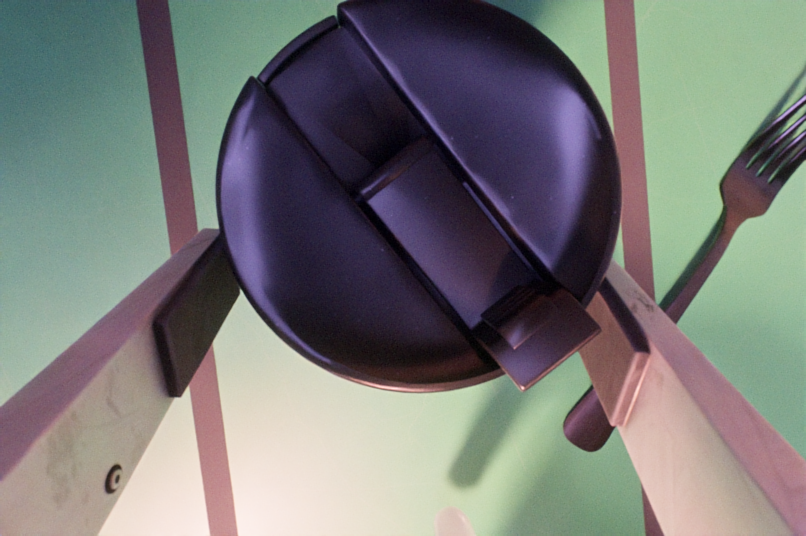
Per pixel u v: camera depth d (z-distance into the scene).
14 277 0.231
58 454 0.054
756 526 0.050
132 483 0.242
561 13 0.230
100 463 0.062
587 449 0.245
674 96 0.235
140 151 0.228
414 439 0.245
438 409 0.244
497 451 0.247
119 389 0.065
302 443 0.243
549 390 0.245
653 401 0.071
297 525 0.247
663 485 0.067
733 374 0.247
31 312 0.233
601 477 0.250
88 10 0.223
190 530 0.245
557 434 0.247
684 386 0.063
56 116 0.226
